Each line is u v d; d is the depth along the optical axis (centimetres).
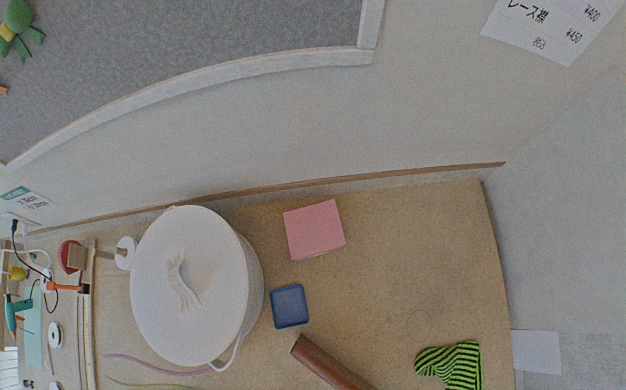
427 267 48.3
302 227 45.4
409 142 36.8
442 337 43.8
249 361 42.3
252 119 27.1
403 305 46.0
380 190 53.5
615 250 19.5
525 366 91.1
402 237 50.3
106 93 16.1
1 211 25.6
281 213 51.6
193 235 34.9
